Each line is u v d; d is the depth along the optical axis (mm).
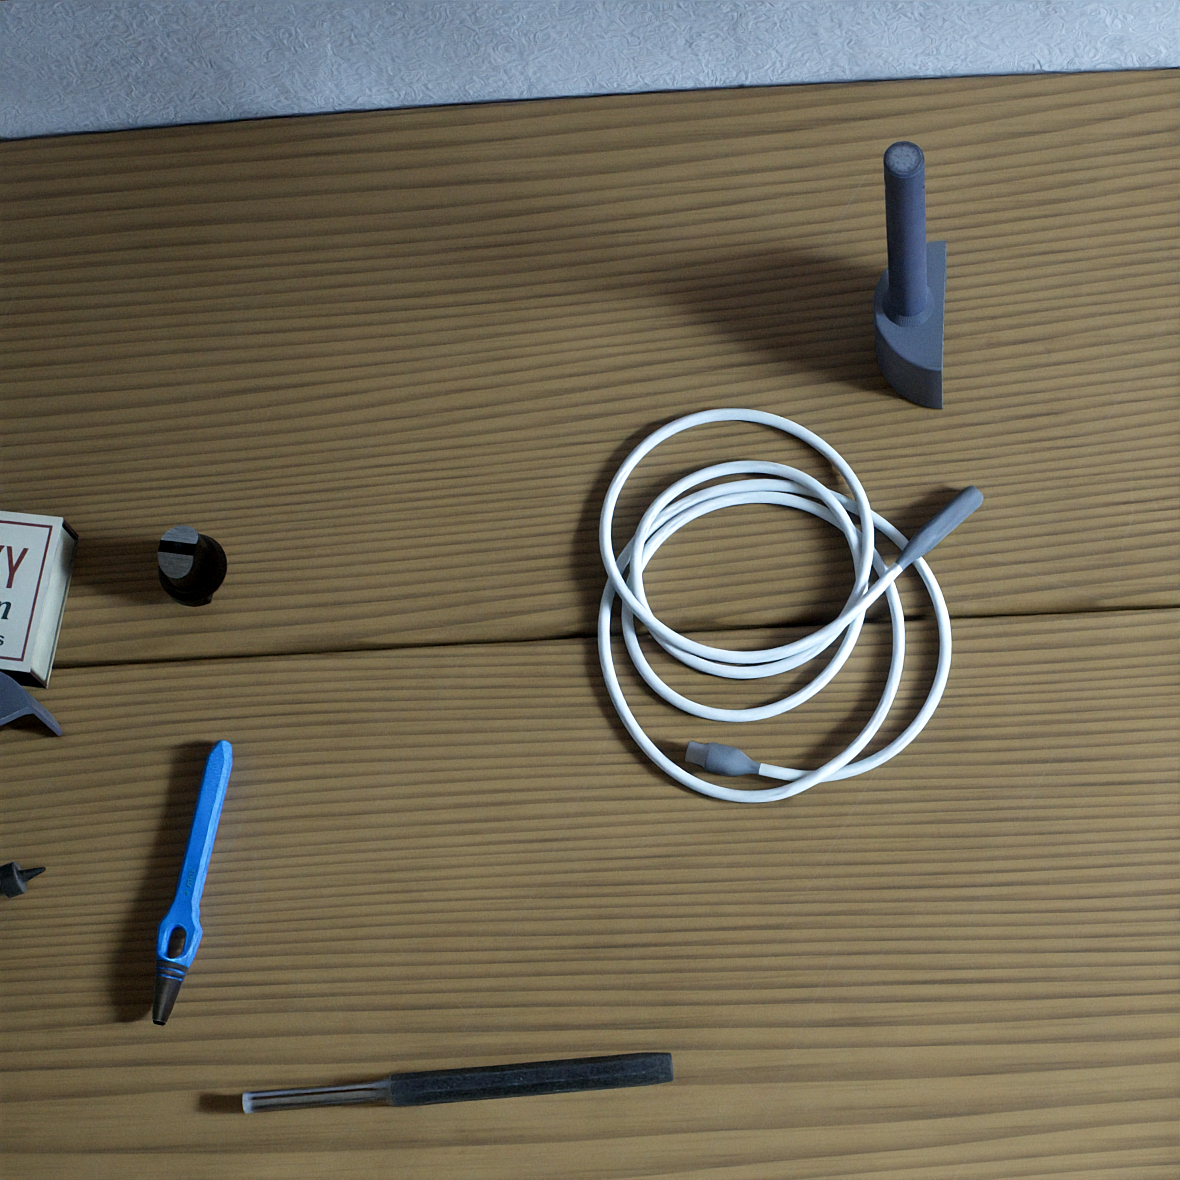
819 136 1059
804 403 1031
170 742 996
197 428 1027
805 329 1038
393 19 1004
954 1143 962
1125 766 997
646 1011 973
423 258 1045
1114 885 986
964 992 976
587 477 1023
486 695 1001
